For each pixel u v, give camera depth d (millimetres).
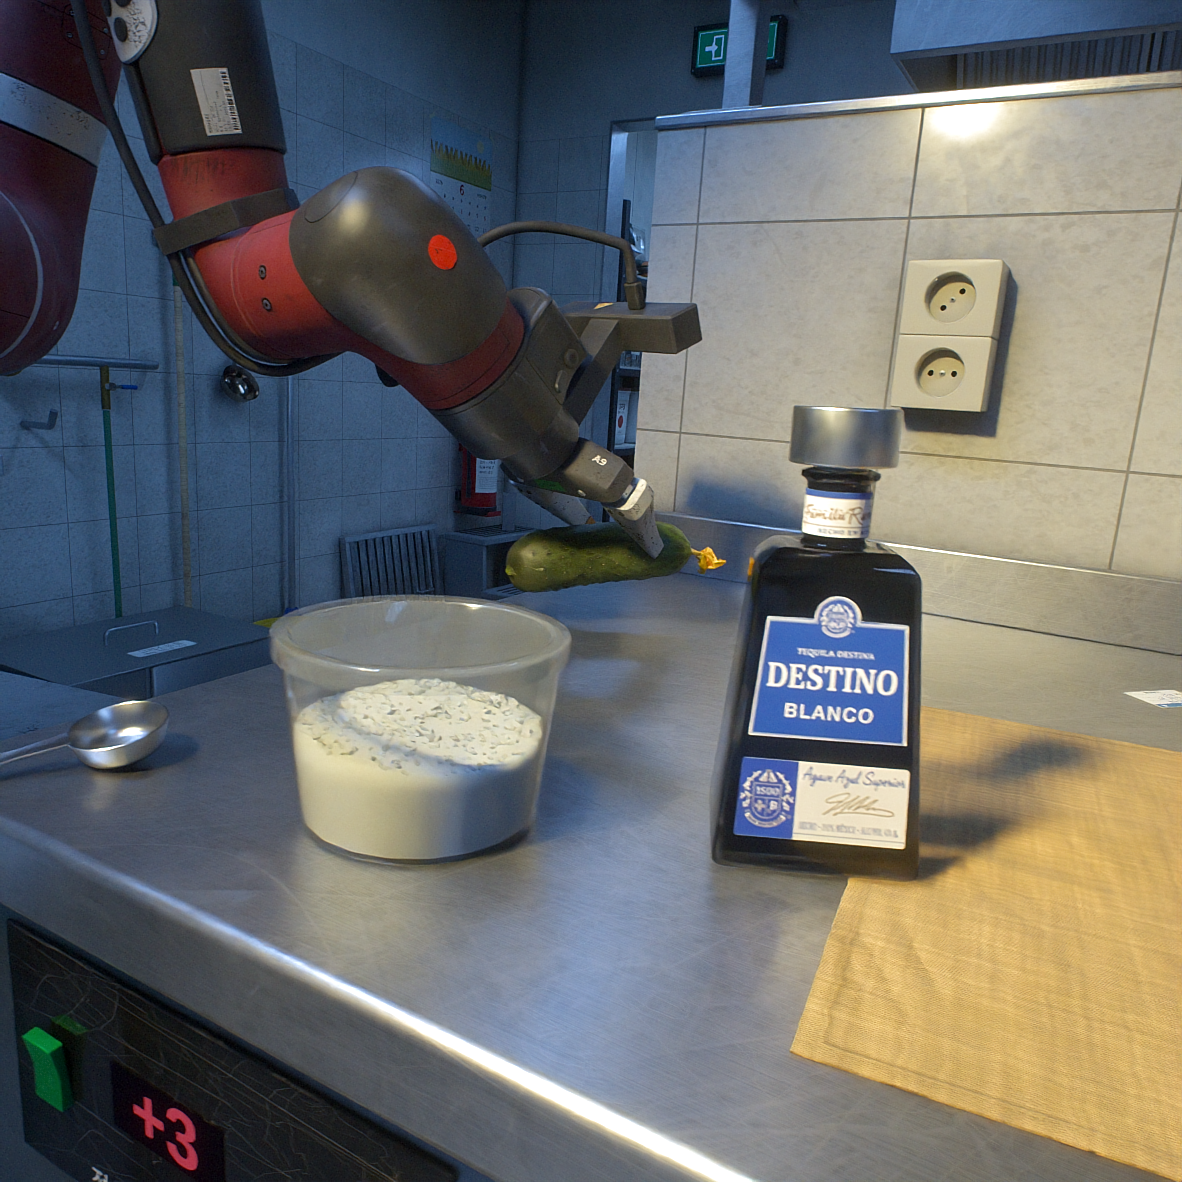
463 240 521
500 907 330
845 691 347
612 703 550
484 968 296
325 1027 287
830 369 865
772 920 333
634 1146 235
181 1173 383
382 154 3222
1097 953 324
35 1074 420
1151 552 761
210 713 495
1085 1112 250
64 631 2382
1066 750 518
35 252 600
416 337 520
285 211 587
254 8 567
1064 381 772
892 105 799
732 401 917
